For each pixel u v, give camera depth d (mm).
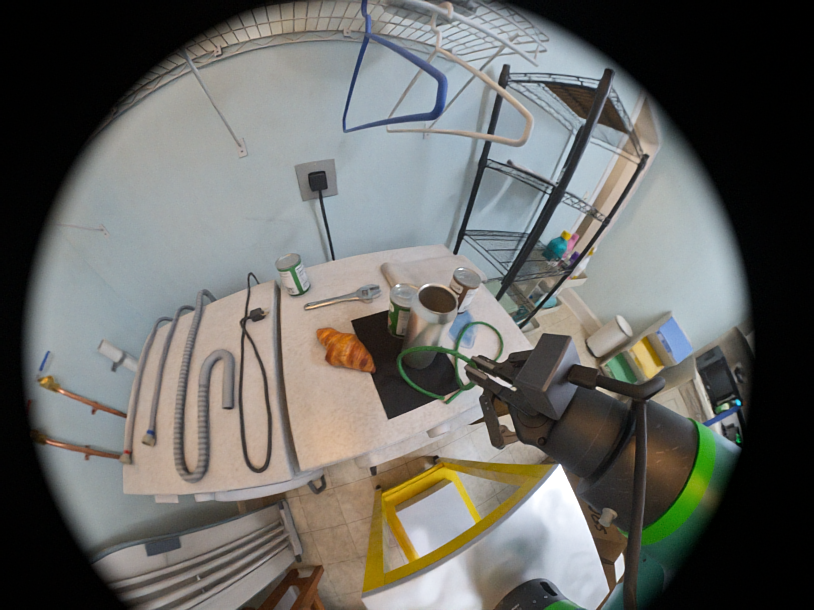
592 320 1511
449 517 589
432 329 239
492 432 155
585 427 86
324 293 463
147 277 330
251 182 328
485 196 599
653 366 726
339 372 354
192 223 320
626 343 1128
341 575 605
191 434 260
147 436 208
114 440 191
